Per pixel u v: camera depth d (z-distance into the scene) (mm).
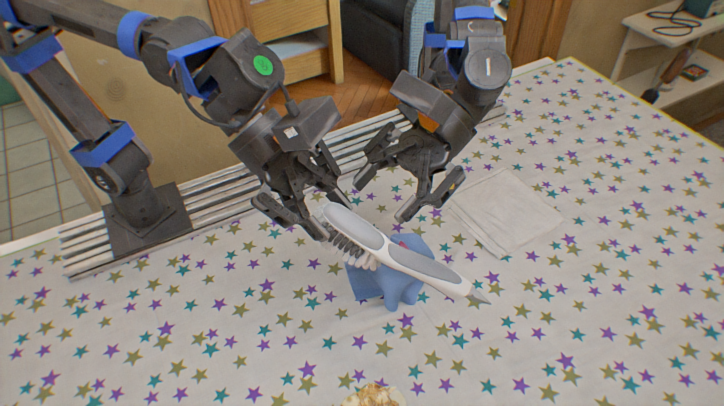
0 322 815
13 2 618
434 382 725
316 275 862
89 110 770
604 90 1219
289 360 755
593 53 1679
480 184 1000
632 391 708
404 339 773
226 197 963
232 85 557
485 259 875
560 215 933
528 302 813
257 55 557
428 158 653
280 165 627
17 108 2810
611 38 1675
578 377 724
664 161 1037
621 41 1714
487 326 785
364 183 696
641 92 1806
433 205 643
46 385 739
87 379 743
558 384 718
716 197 962
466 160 1056
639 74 1886
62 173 2418
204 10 969
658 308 799
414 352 758
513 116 1157
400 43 2622
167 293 845
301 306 820
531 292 826
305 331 788
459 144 661
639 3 1629
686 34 1542
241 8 989
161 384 735
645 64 1884
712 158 1039
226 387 729
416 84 594
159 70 579
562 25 1488
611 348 754
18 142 2596
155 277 869
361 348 765
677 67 1375
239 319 806
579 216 938
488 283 841
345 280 853
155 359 762
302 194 628
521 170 1030
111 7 606
